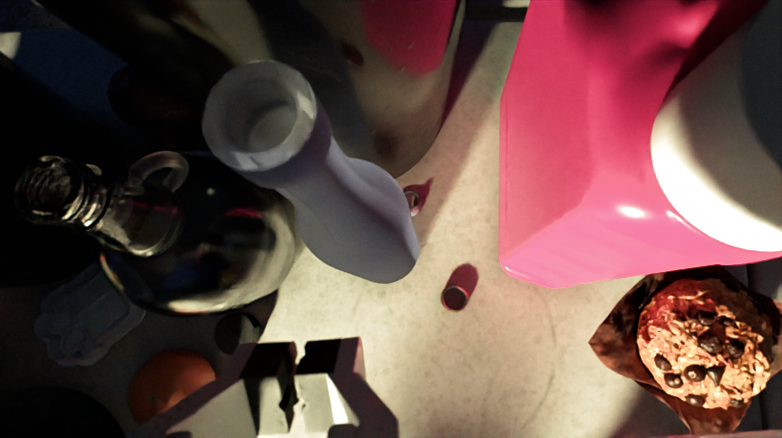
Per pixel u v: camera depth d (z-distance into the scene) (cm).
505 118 34.7
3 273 32.5
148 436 8.8
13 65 31.0
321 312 37.7
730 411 29.1
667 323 28.5
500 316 36.3
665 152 12.6
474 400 35.4
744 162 9.9
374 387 36.2
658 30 14.6
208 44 13.8
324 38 14.8
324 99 19.2
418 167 39.1
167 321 38.7
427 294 37.1
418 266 37.6
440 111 32.8
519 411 35.0
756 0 12.6
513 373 35.5
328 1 13.1
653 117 13.7
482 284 36.9
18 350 39.4
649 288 31.2
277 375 10.6
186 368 33.6
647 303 31.3
